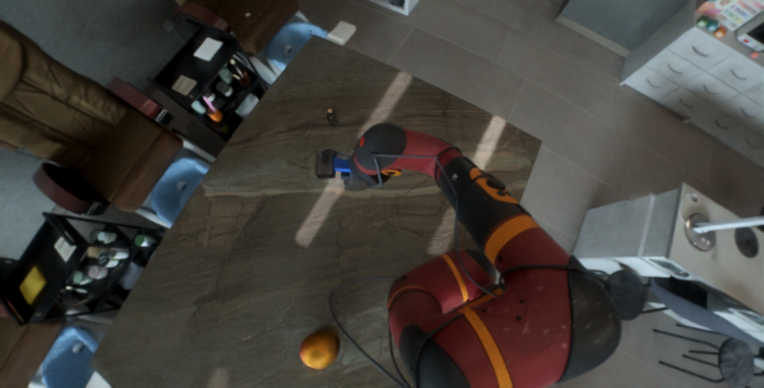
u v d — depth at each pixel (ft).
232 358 2.847
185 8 4.699
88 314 4.050
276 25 5.745
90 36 5.232
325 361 2.560
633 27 6.895
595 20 7.391
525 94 7.264
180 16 4.992
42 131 3.830
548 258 0.898
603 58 7.719
